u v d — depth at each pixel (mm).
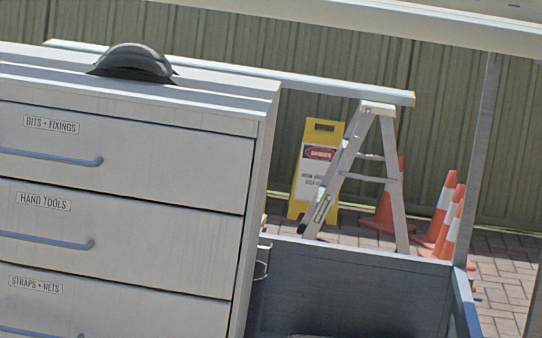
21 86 2095
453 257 3284
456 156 6900
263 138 2053
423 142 6932
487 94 3172
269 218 6641
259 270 3342
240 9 2094
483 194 6899
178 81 2265
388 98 5814
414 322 3336
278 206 6923
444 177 6948
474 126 6857
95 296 2143
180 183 2072
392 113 5689
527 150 6824
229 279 2090
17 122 2105
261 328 3423
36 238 2098
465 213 3247
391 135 5716
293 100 7029
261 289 3203
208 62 6096
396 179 5742
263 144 2082
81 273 2139
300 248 3355
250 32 6996
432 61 6827
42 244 2142
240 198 2058
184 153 2060
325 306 3375
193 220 2081
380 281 3331
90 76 2202
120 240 2113
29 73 2156
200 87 2226
